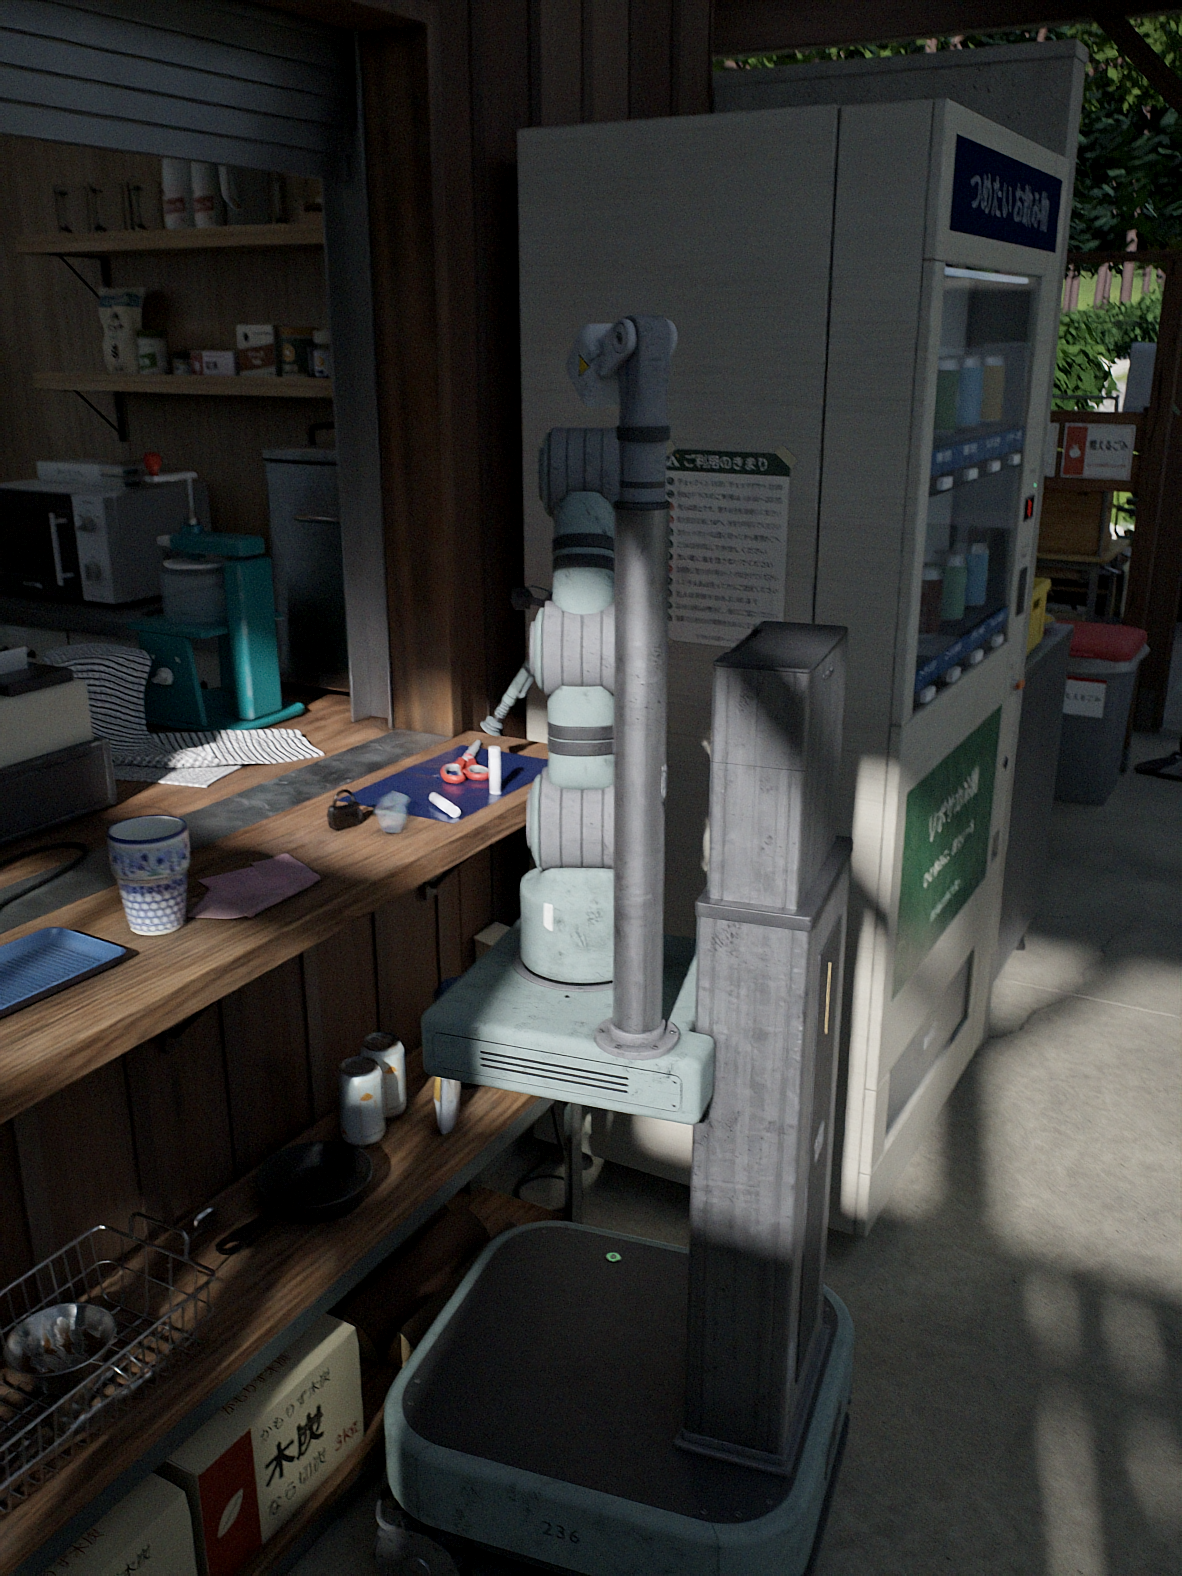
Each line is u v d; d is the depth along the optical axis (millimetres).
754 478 2063
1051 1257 2420
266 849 1794
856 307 1922
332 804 1963
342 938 2132
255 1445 1718
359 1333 2075
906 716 2072
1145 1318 2271
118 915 1592
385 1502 1916
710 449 2085
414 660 2279
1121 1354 2192
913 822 2202
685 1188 2614
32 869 1733
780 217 1938
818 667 1386
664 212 2017
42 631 3358
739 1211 1545
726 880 1445
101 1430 1496
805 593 2076
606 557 1524
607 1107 1479
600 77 2404
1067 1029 3206
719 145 1951
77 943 1502
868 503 1991
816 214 1913
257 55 1894
